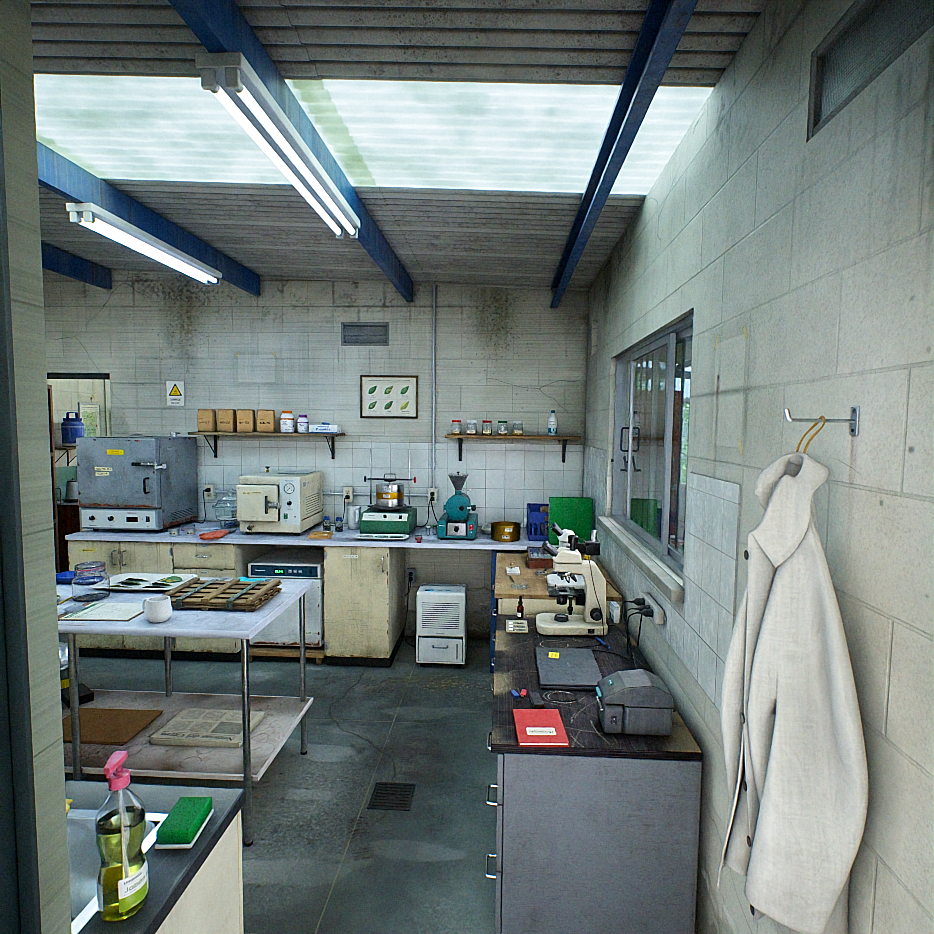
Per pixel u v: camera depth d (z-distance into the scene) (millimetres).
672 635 2094
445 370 4481
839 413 1084
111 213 2803
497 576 3257
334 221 2581
